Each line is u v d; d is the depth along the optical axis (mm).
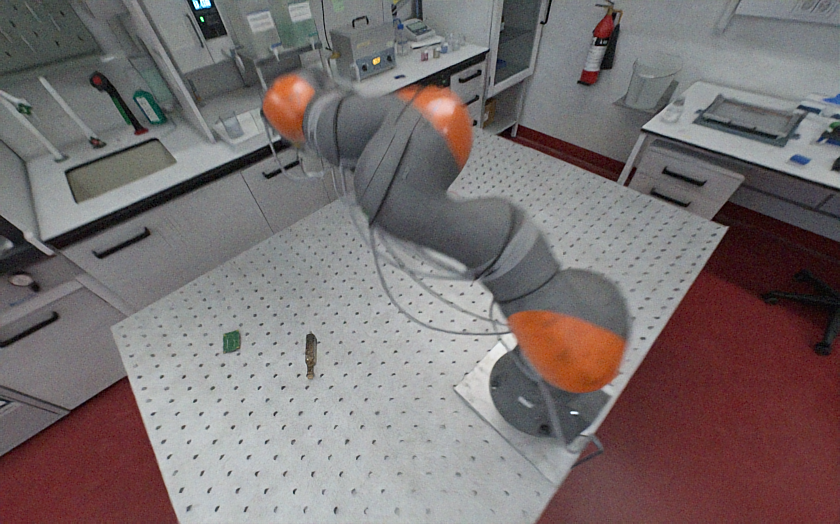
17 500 1424
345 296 1148
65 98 1525
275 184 1670
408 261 1236
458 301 1105
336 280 1197
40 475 1483
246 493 784
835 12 1490
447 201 472
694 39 1924
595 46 2199
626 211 1343
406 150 431
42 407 1530
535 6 2370
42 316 1347
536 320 513
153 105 1651
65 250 1231
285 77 675
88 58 1461
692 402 1517
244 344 1048
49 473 1486
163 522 1342
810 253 2034
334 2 2083
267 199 1684
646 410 1507
